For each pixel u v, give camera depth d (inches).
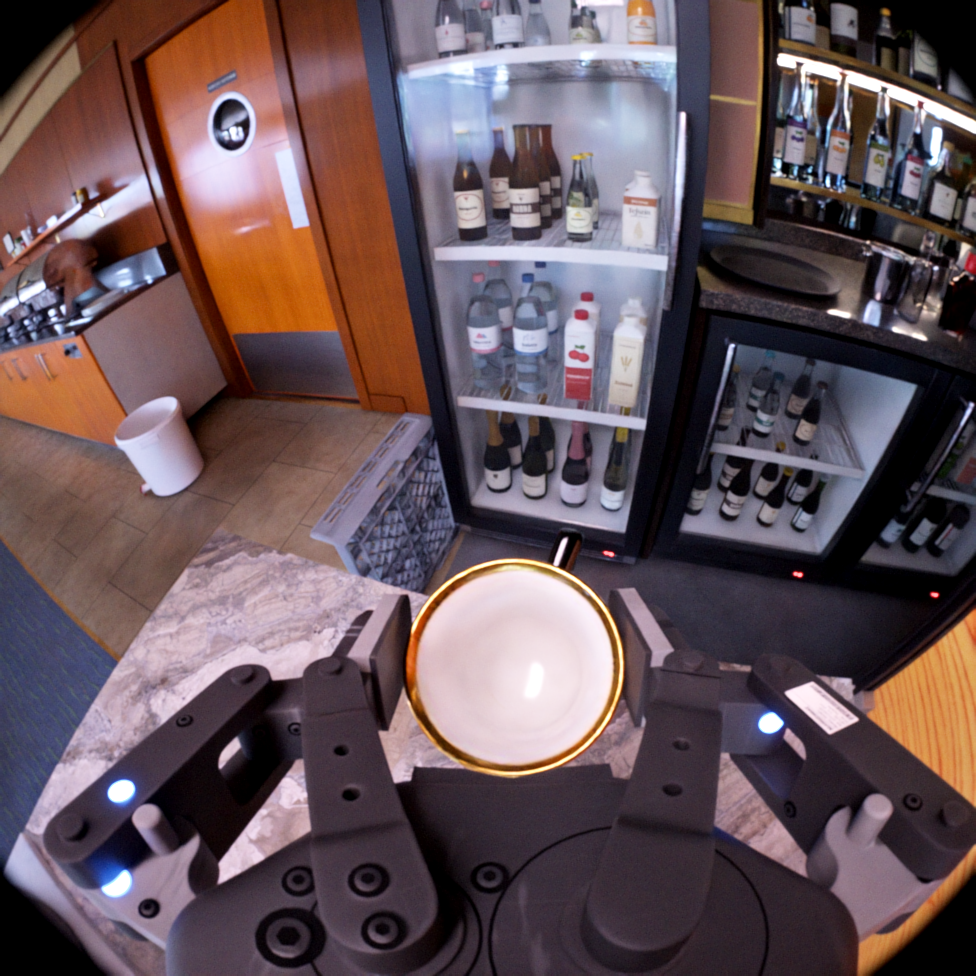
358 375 81.02
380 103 24.74
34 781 32.97
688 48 16.89
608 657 4.25
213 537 23.14
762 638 45.38
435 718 4.21
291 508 68.74
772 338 29.87
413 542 50.20
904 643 10.93
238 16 37.28
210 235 69.72
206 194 63.08
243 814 2.50
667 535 49.07
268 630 18.59
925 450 29.44
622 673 4.05
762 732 2.82
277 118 50.54
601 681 4.21
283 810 12.77
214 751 2.38
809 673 2.77
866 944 5.74
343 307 71.14
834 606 46.27
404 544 48.51
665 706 2.48
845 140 26.87
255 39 40.48
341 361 83.38
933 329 25.76
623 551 50.80
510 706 5.62
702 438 38.71
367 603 19.40
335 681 3.16
